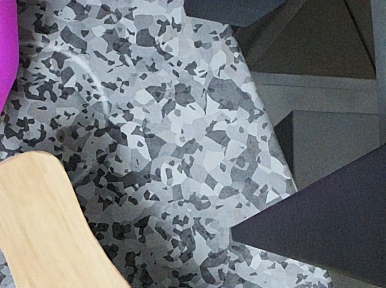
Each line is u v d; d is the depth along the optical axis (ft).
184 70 1.047
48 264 0.918
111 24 1.045
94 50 1.041
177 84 1.045
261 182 1.044
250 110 1.049
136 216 1.029
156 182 1.034
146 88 1.042
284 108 3.518
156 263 1.027
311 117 3.180
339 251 0.276
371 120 3.198
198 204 1.036
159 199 1.033
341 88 3.582
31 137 1.027
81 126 1.032
